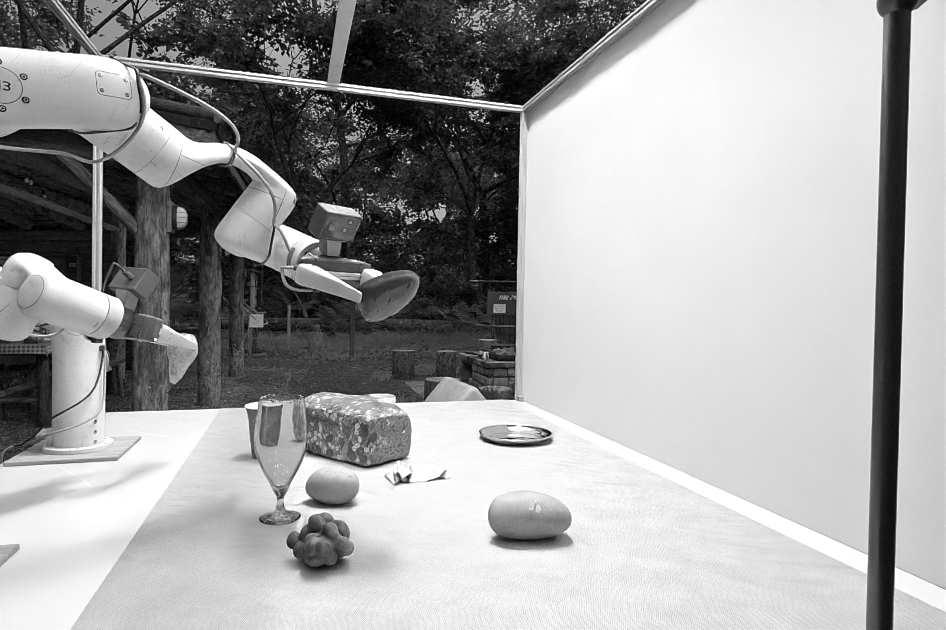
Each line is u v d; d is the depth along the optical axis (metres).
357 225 0.927
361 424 1.174
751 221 1.026
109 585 0.683
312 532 0.744
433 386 5.510
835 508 0.859
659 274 1.283
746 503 1.014
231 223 0.910
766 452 0.986
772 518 0.944
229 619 0.616
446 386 2.497
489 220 23.100
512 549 0.804
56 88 0.662
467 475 1.144
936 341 0.727
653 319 1.302
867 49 0.821
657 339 1.287
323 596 0.667
